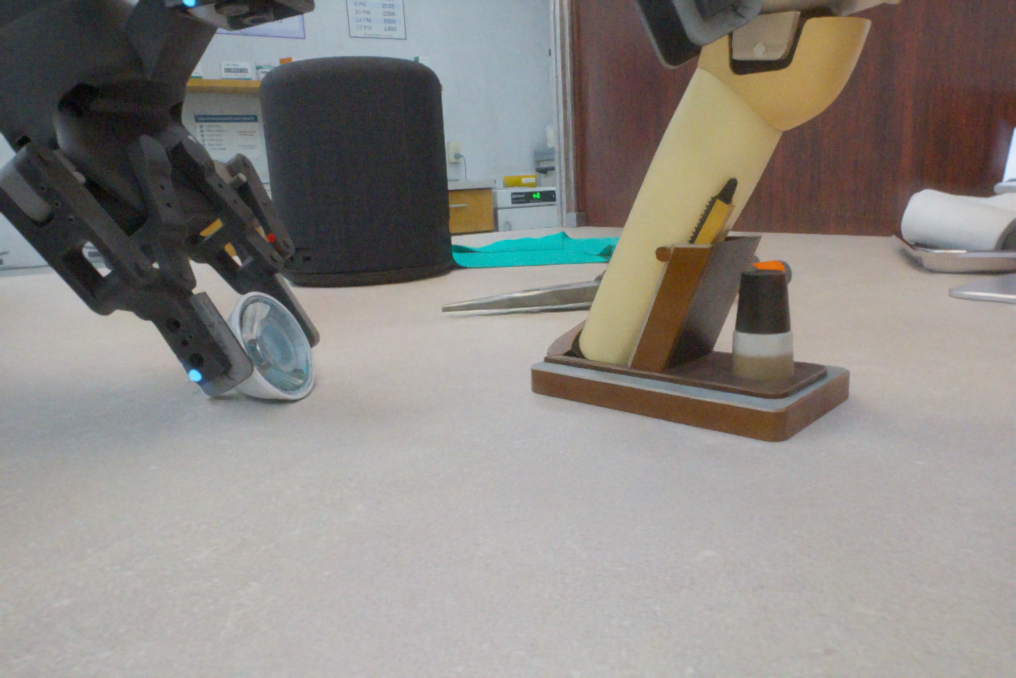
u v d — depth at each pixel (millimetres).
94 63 277
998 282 488
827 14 234
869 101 873
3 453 266
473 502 204
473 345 404
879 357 333
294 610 155
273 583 167
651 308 273
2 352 457
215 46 3520
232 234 331
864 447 228
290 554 180
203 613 156
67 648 146
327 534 189
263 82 671
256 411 302
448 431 264
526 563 169
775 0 221
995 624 138
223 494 219
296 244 680
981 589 150
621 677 129
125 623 154
